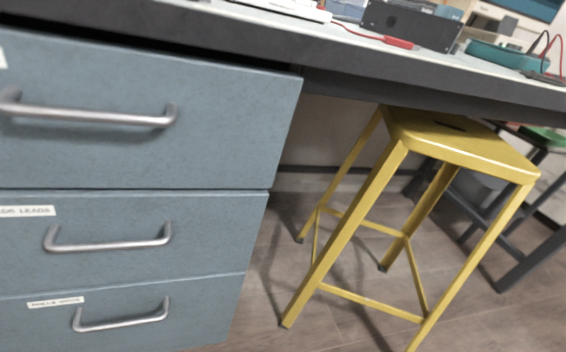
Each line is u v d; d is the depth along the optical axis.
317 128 1.198
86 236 0.353
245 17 0.247
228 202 0.384
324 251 0.672
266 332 0.793
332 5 0.713
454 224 1.471
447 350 0.876
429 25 0.470
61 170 0.291
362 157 1.382
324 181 1.409
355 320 0.887
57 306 0.420
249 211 0.406
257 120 0.318
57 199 0.311
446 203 1.634
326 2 0.739
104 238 0.363
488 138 0.589
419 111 0.640
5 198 0.293
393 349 0.838
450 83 0.344
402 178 1.573
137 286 0.442
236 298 0.548
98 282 0.412
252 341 0.765
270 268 0.975
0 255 0.336
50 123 0.261
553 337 1.014
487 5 0.868
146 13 0.218
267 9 0.385
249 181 0.371
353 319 0.889
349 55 0.285
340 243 0.634
